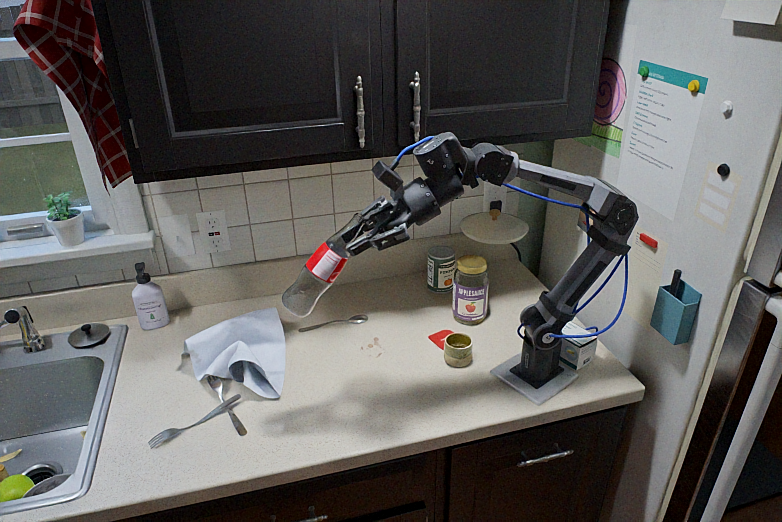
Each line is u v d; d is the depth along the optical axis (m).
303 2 0.943
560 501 1.314
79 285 1.392
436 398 1.161
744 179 0.919
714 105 0.956
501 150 0.943
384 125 1.100
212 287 1.473
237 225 1.432
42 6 0.892
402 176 1.492
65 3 0.925
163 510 1.005
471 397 1.161
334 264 0.954
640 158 1.163
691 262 1.064
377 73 1.049
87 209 1.362
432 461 1.152
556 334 1.117
